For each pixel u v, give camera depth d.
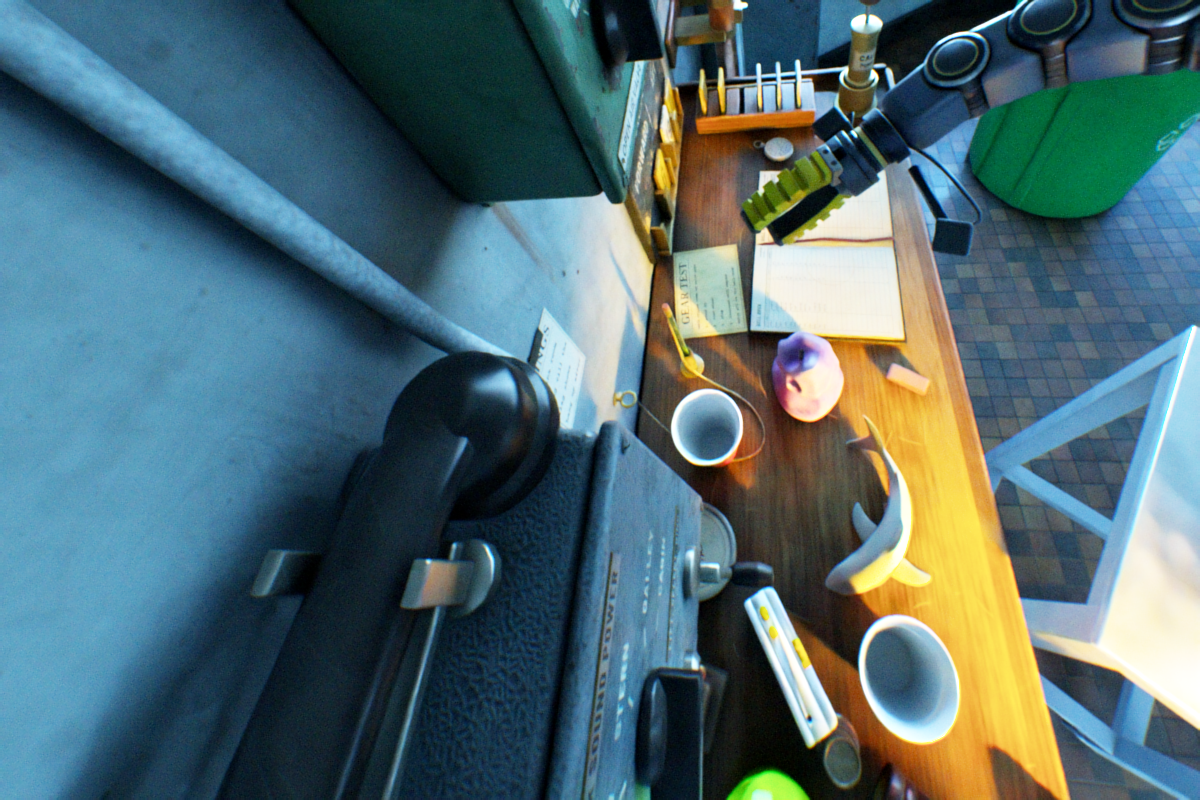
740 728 0.499
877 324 0.698
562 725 0.185
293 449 0.204
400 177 0.269
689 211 0.870
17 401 0.131
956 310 1.618
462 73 0.231
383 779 0.157
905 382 0.647
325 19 0.211
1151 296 1.550
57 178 0.140
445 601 0.159
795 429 0.647
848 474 0.609
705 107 0.936
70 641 0.138
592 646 0.199
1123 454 1.333
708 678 0.502
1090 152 1.471
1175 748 1.036
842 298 0.727
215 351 0.177
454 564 0.164
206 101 0.178
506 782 0.181
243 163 0.189
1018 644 0.503
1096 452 1.345
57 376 0.138
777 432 0.648
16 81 0.133
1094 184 1.569
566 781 0.177
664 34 1.001
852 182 0.383
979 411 1.443
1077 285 1.604
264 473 0.192
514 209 0.387
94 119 0.136
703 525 0.567
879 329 0.693
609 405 0.584
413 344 0.274
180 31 0.171
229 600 0.178
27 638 0.131
